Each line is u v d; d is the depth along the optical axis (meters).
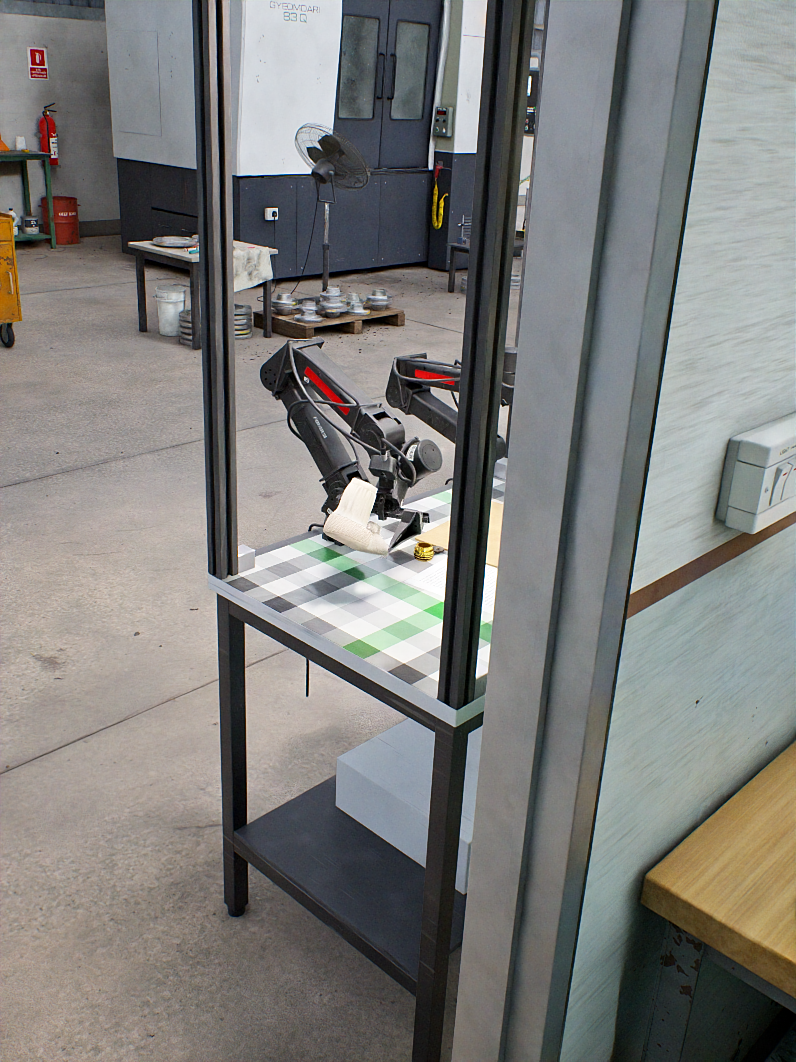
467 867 1.924
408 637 1.700
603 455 0.839
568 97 0.779
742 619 1.116
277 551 1.983
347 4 8.275
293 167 8.399
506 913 1.049
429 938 1.714
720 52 0.742
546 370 0.857
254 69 7.788
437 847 1.637
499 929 1.081
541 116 0.799
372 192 9.117
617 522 0.850
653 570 0.922
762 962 1.028
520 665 0.963
